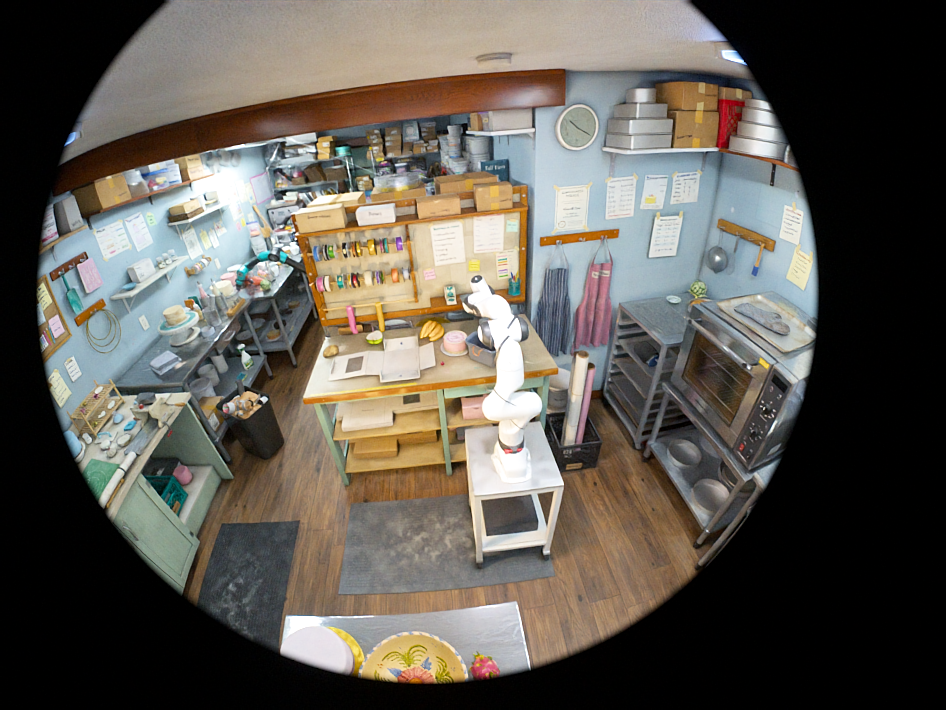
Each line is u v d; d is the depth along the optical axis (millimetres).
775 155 1345
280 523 2098
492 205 1963
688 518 1790
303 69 1011
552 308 2386
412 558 1852
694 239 2221
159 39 475
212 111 1532
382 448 2344
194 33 507
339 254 2206
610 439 2428
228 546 1949
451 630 885
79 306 1888
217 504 2237
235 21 507
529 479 1474
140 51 493
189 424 2160
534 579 1673
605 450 2351
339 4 529
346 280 2188
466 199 2081
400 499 2212
